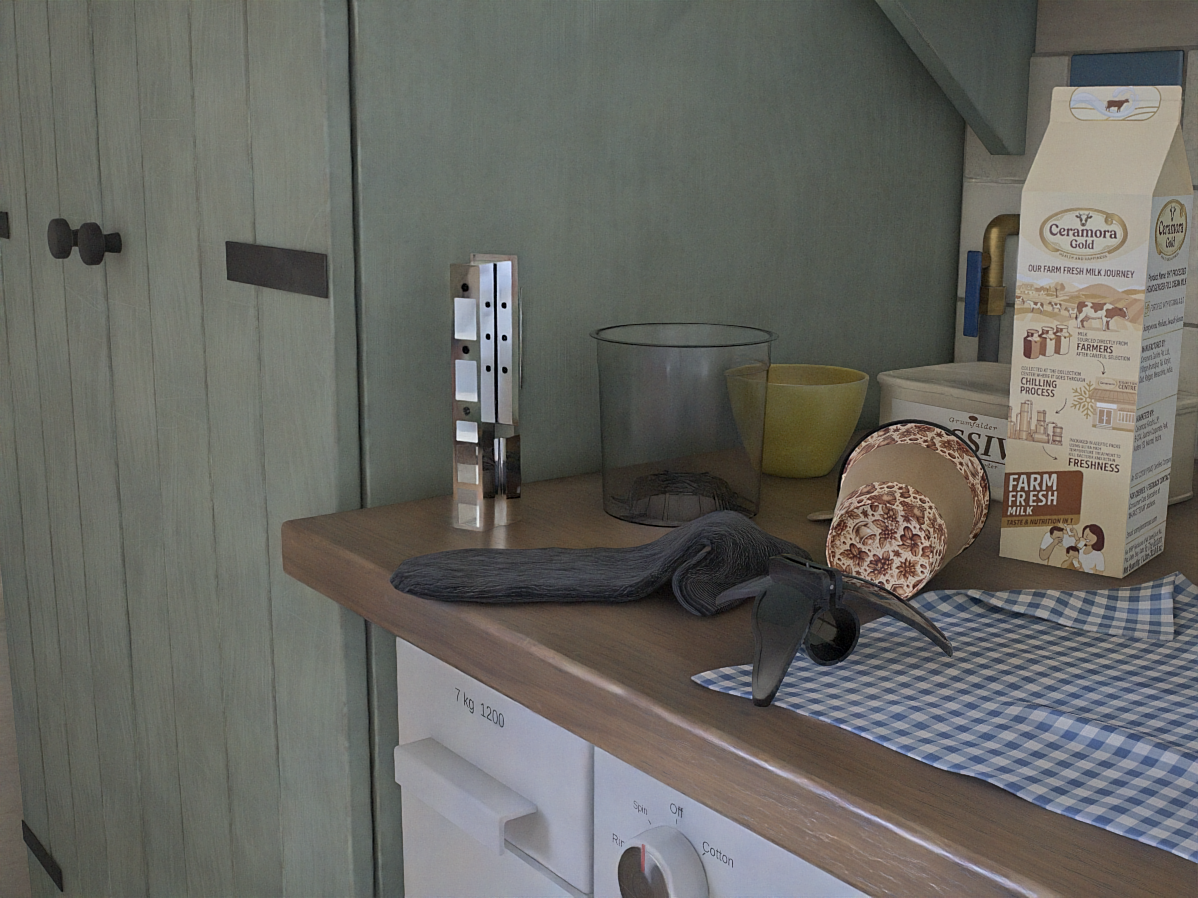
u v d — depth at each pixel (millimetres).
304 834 1053
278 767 1079
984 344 1190
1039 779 535
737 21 1064
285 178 944
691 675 646
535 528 893
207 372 1095
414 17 909
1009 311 1212
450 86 933
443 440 976
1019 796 522
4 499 1655
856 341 1196
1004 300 1182
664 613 732
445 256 952
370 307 926
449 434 978
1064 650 676
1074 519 803
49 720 1615
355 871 997
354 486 946
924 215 1219
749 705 611
